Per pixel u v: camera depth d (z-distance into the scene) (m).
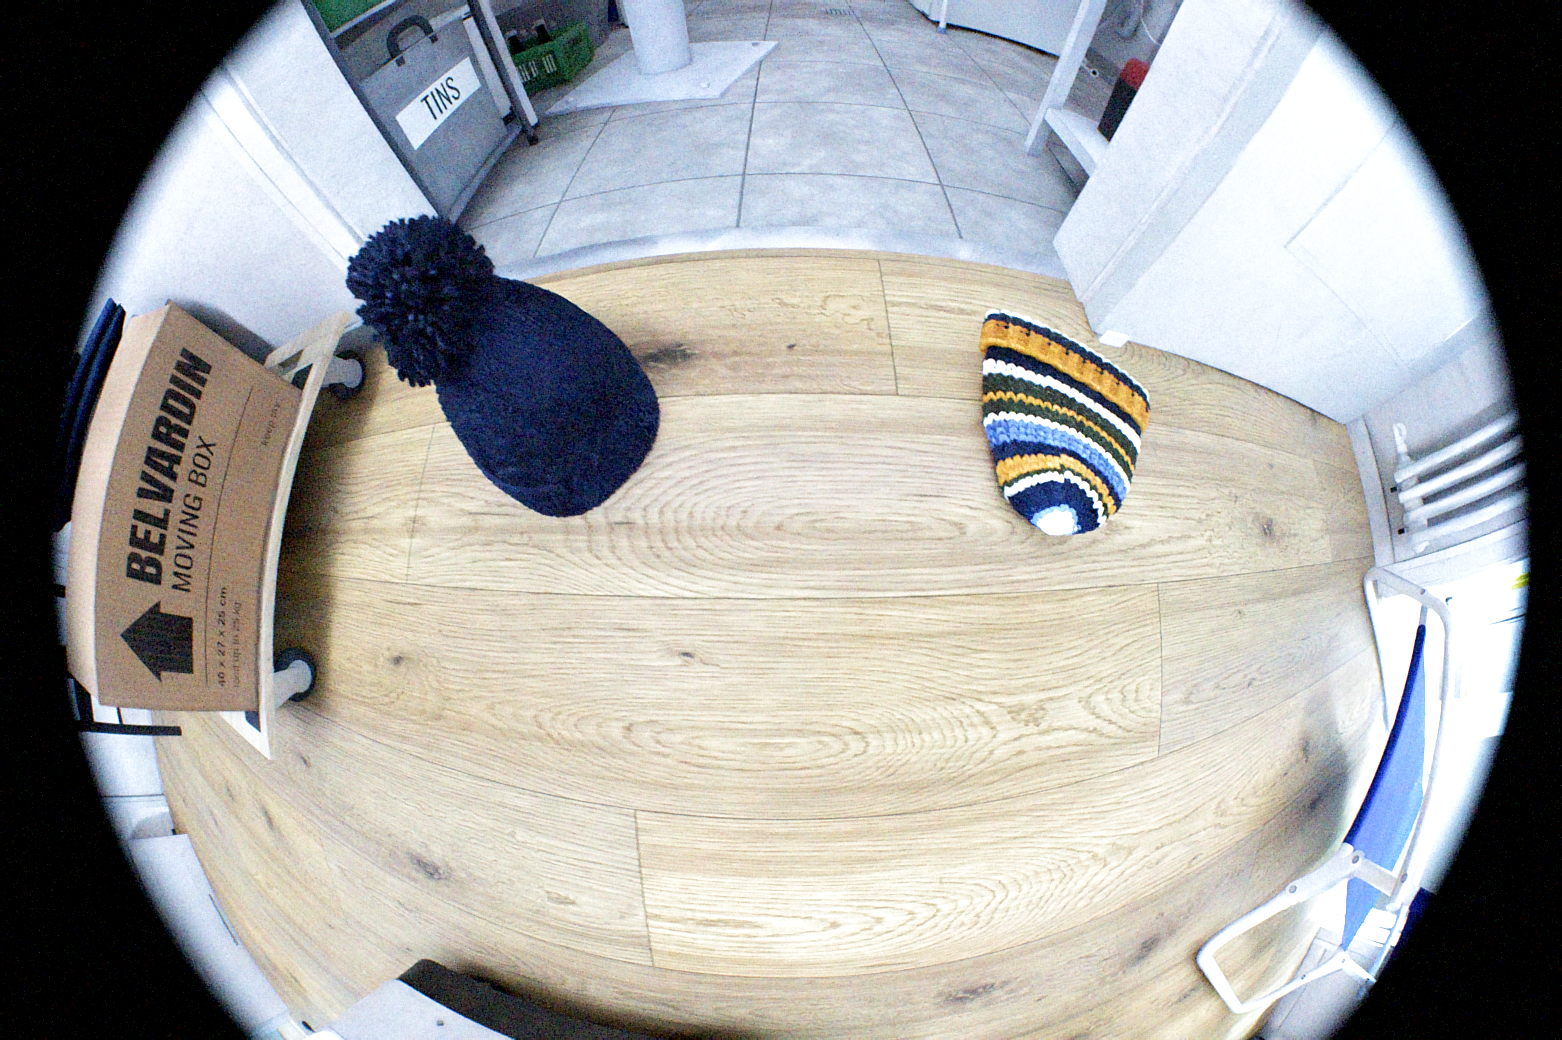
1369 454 0.377
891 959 0.294
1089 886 0.302
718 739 0.348
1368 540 0.382
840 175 0.502
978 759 0.342
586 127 0.566
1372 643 0.332
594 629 0.368
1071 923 0.291
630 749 0.345
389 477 0.403
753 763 0.344
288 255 0.222
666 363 0.426
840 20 0.752
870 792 0.337
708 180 0.500
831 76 0.604
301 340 0.328
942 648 0.365
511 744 0.342
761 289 0.448
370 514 0.393
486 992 0.219
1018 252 0.469
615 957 0.290
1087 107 0.656
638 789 0.337
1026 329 0.394
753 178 0.500
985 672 0.359
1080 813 0.324
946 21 0.694
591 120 0.574
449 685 0.352
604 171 0.518
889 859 0.322
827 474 0.399
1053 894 0.303
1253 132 0.104
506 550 0.384
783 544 0.385
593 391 0.296
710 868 0.320
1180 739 0.335
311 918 0.230
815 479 0.398
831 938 0.302
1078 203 0.395
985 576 0.378
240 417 0.206
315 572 0.376
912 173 0.508
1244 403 0.433
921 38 0.720
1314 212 0.123
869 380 0.421
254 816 0.264
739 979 0.289
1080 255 0.425
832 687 0.358
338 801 0.306
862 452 0.404
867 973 0.290
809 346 0.430
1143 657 0.358
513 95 0.433
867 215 0.480
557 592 0.375
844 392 0.418
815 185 0.495
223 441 0.185
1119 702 0.348
